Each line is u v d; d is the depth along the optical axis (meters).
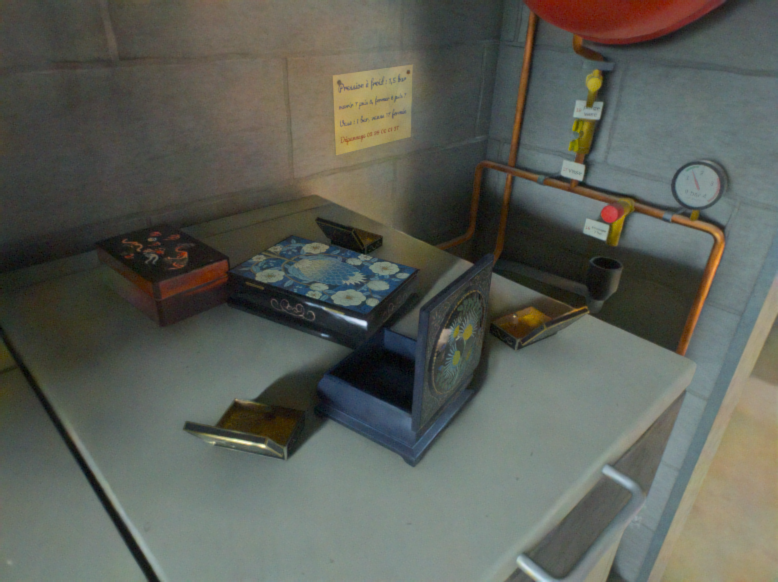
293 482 0.408
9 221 0.681
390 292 0.572
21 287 0.647
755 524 1.818
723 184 0.867
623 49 1.016
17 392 0.483
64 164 0.700
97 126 0.709
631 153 1.064
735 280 1.002
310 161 0.962
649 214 0.998
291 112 0.899
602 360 0.558
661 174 1.036
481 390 0.509
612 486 0.499
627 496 0.566
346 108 0.971
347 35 0.918
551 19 0.823
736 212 0.966
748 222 0.957
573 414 0.486
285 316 0.584
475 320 0.420
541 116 1.176
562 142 1.160
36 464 0.414
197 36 0.753
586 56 0.941
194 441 0.440
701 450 1.149
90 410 0.467
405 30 1.000
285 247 0.657
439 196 1.248
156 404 0.476
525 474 0.424
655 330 1.142
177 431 0.449
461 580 0.346
